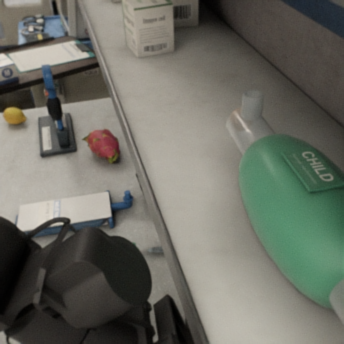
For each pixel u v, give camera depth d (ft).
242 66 2.431
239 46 2.661
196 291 1.233
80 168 3.969
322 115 1.980
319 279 1.036
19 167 4.010
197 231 1.421
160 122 1.980
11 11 9.010
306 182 1.133
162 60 2.535
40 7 9.102
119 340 1.278
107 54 2.630
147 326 1.346
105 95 8.277
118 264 1.100
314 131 1.876
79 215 3.333
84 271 1.044
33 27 8.412
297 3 2.098
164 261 3.059
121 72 2.421
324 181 1.133
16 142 4.348
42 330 1.148
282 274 1.272
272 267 1.294
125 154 4.124
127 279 1.098
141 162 1.741
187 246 1.370
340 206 1.079
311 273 1.049
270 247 1.175
